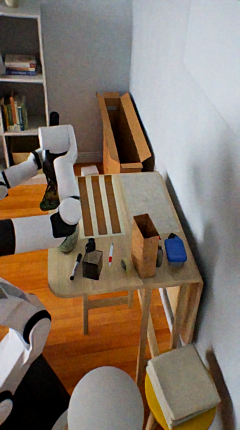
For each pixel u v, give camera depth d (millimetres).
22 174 1522
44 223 1098
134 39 3078
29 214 3085
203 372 1590
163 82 2278
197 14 1695
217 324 1624
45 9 2986
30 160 1540
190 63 1802
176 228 1865
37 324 1587
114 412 1501
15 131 3116
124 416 1492
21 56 2999
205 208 1685
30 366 1911
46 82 3139
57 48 3143
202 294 1782
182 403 1487
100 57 3244
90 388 1562
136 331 2329
